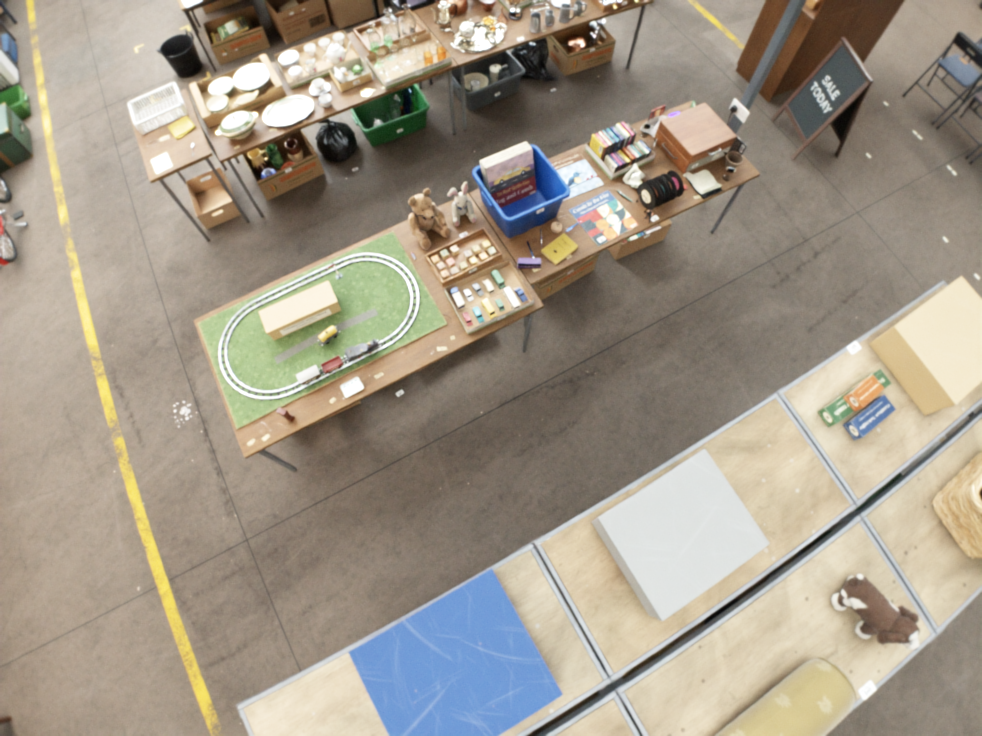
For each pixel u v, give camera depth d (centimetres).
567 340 378.2
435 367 370.4
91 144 447.4
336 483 341.4
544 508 336.7
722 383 367.3
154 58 488.0
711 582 132.0
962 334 155.7
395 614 313.6
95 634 305.1
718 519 137.7
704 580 132.2
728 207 380.7
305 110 359.5
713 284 395.7
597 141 334.6
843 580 144.1
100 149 444.9
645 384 366.7
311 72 370.9
